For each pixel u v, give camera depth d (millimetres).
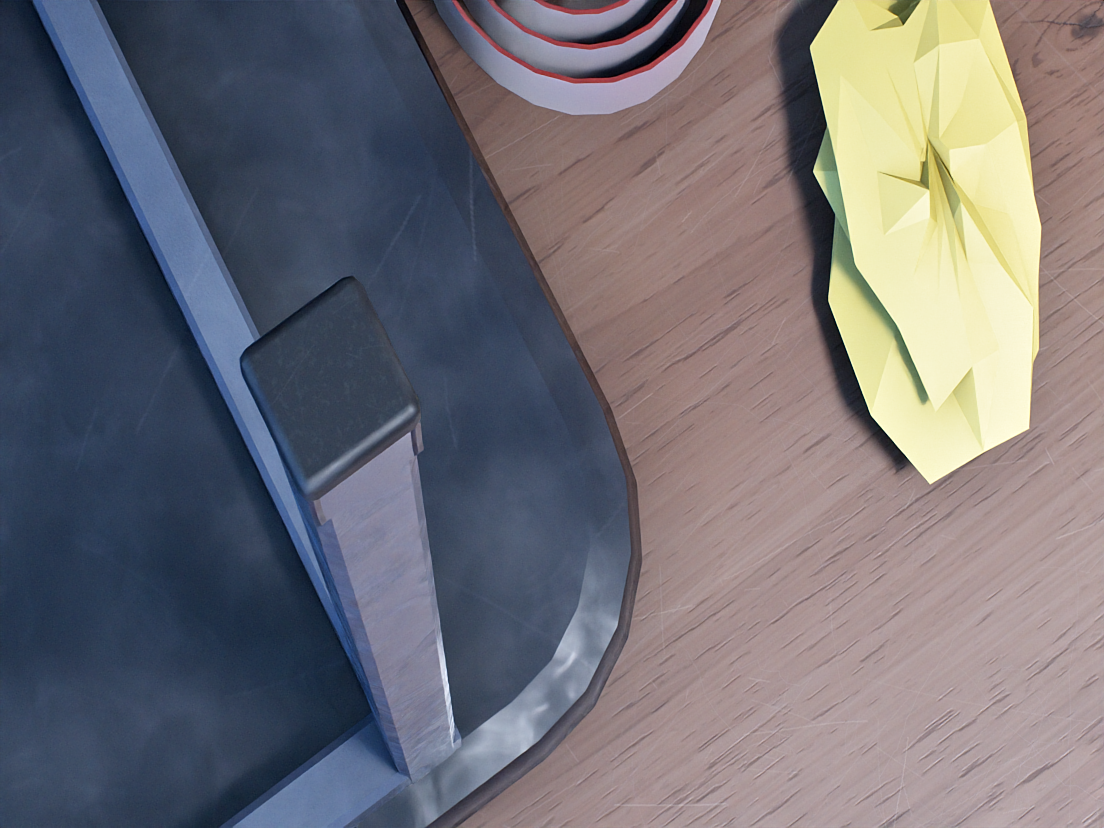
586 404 844
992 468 873
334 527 437
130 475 835
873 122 860
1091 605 866
